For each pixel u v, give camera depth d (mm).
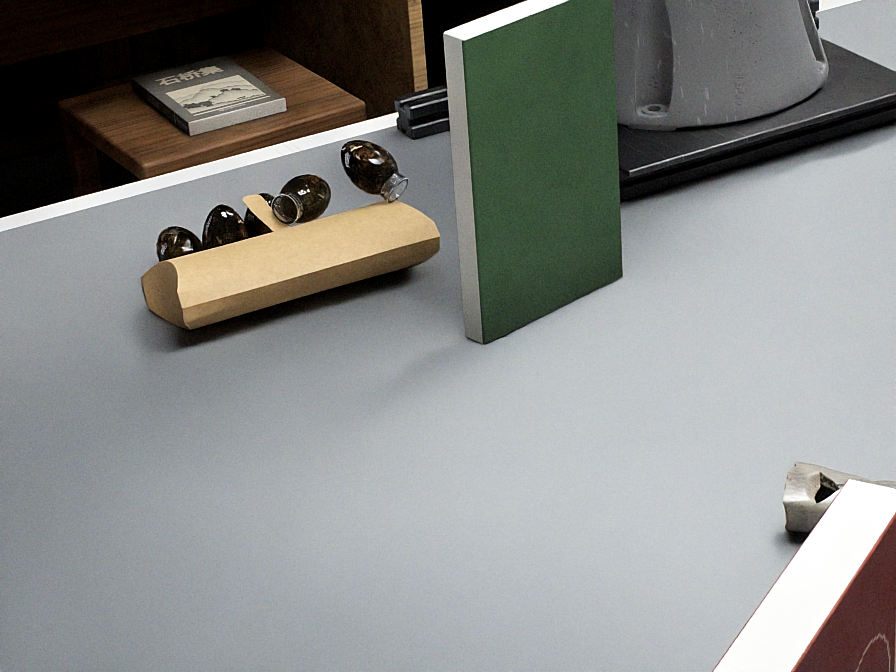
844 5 2103
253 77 3161
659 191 1760
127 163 3008
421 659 1233
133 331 1608
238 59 3287
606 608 1264
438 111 1884
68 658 1257
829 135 1822
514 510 1362
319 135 1917
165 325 1613
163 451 1454
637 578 1288
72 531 1375
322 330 1589
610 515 1349
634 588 1280
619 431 1437
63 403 1520
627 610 1261
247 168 1856
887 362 1493
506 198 1520
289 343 1575
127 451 1457
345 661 1236
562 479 1390
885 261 1625
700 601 1264
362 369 1534
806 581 987
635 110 1777
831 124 1823
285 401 1501
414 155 1857
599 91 1550
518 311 1564
